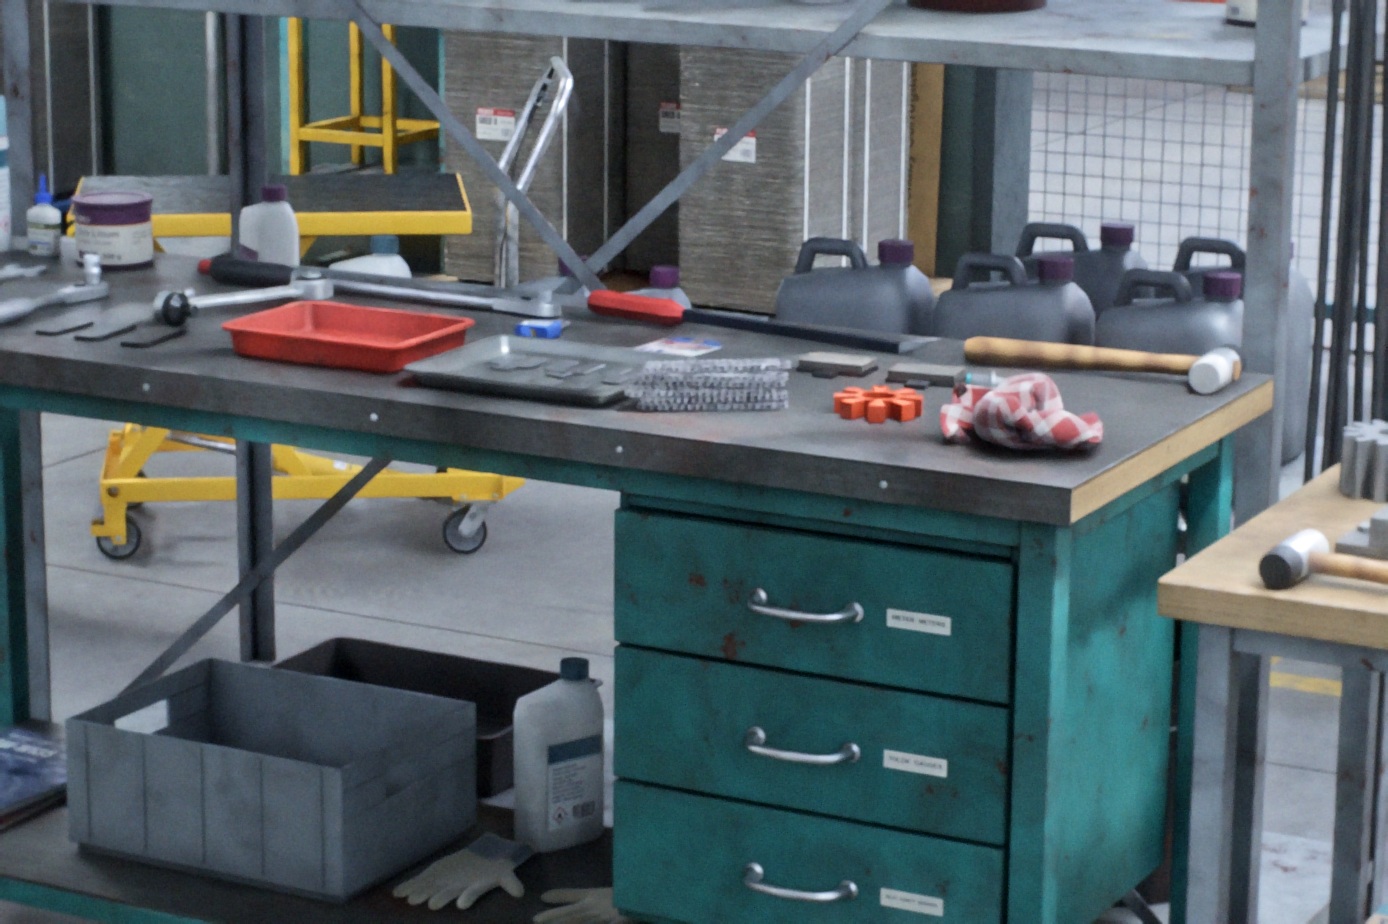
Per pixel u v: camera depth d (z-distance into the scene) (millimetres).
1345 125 3914
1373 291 9104
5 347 4026
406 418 3774
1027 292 4215
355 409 3803
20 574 4787
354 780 4128
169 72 9489
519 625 6035
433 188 6574
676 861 3781
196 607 6125
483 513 6468
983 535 3529
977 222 8462
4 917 4665
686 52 7872
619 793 3797
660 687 3746
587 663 4332
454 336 3996
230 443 6811
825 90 7889
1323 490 3840
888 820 3648
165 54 9483
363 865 4168
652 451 3639
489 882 4203
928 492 3499
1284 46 3884
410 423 3773
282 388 3843
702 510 3698
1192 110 12416
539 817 4316
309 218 6292
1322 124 12107
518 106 8103
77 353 3997
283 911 4127
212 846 4212
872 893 3675
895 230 8307
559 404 3762
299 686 4474
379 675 5190
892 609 3595
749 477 3591
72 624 6015
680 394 3733
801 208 7852
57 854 4308
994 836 3594
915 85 8439
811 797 3686
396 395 3797
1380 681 4564
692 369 3739
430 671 5147
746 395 3744
